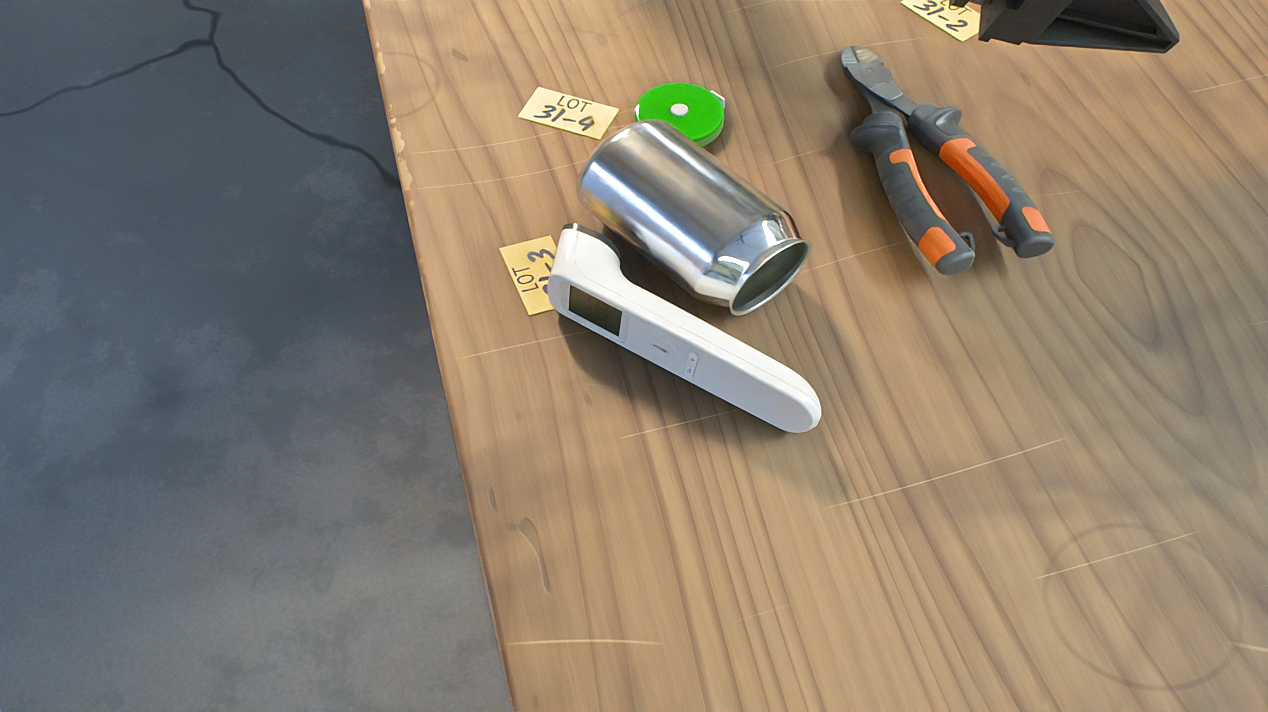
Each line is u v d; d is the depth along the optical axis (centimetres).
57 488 145.0
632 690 49.7
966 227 63.0
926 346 59.0
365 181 171.4
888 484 54.9
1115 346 59.1
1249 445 56.2
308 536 141.9
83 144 174.7
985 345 59.0
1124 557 53.1
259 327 157.8
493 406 56.9
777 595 52.0
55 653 134.0
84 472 146.2
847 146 66.0
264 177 171.6
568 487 54.7
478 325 59.4
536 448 55.7
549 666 50.2
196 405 151.3
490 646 134.9
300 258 163.9
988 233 62.8
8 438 148.6
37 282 161.4
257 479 145.9
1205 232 63.0
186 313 158.9
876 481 55.0
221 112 178.4
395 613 136.9
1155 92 68.4
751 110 67.4
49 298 160.0
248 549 140.9
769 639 50.9
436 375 154.0
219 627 135.8
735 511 54.1
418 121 66.7
